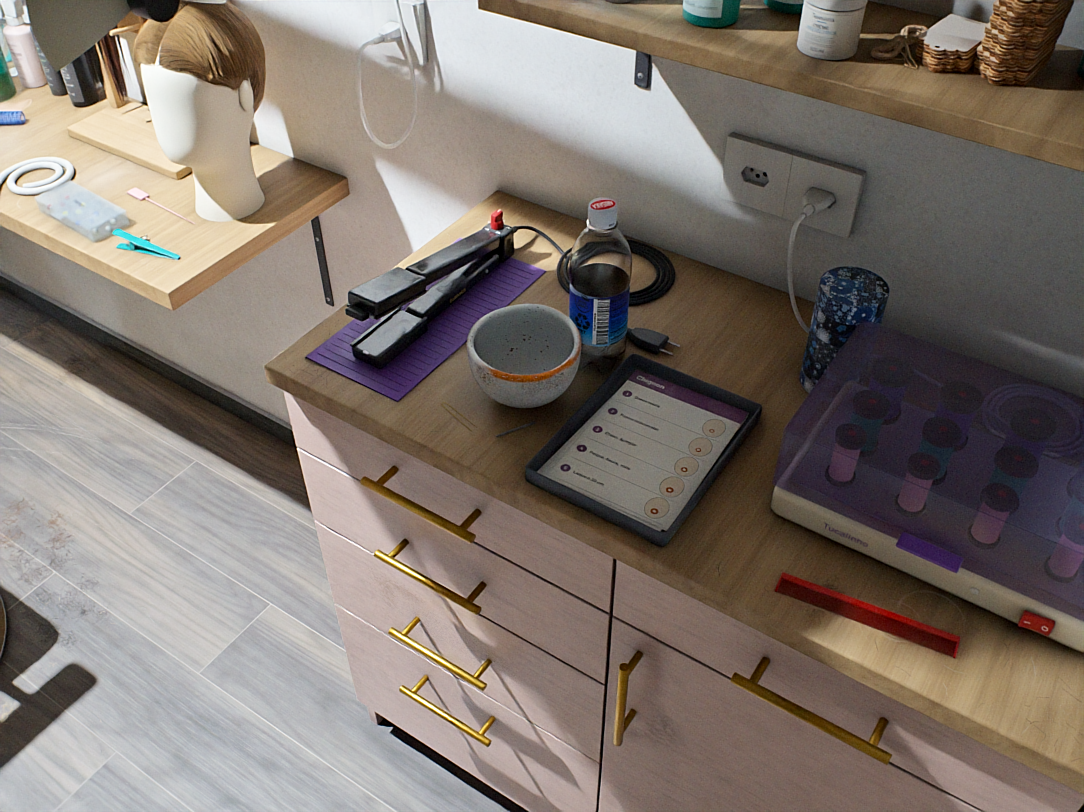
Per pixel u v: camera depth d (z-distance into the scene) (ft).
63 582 7.054
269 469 7.838
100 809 5.849
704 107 4.219
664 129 4.393
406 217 5.698
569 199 4.935
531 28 4.482
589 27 3.494
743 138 4.169
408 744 6.145
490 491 3.748
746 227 4.444
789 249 3.961
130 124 6.159
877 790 3.566
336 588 5.221
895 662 3.121
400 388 4.056
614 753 4.531
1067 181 3.556
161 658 6.599
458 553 4.287
